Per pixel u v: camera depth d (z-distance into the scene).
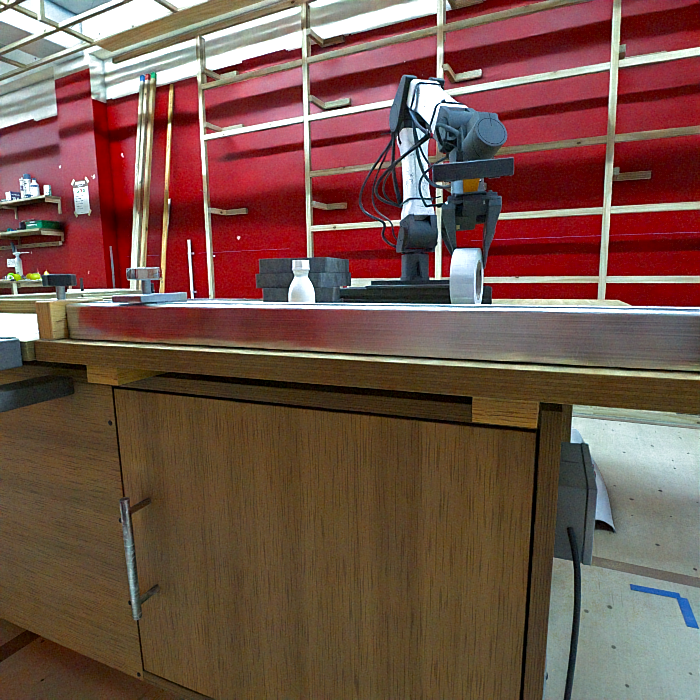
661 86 2.474
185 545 0.617
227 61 3.622
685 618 1.076
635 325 0.337
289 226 3.601
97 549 0.689
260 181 3.654
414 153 1.054
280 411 0.526
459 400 0.457
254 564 0.576
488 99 2.859
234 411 0.551
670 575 1.235
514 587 0.454
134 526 0.649
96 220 4.311
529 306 0.394
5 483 0.755
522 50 2.736
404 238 1.064
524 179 2.840
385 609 0.514
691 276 2.380
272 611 0.577
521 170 2.840
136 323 0.521
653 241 2.600
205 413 0.568
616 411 2.627
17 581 0.788
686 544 1.377
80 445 0.667
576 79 2.641
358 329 0.420
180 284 4.174
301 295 0.683
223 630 0.615
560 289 2.846
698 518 1.522
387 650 0.521
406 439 0.473
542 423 0.421
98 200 4.260
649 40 2.464
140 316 0.517
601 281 2.564
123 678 0.941
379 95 3.147
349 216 3.374
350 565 0.522
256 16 3.229
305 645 0.565
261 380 0.558
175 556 0.627
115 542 0.671
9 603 0.810
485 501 0.452
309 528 0.536
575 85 2.648
